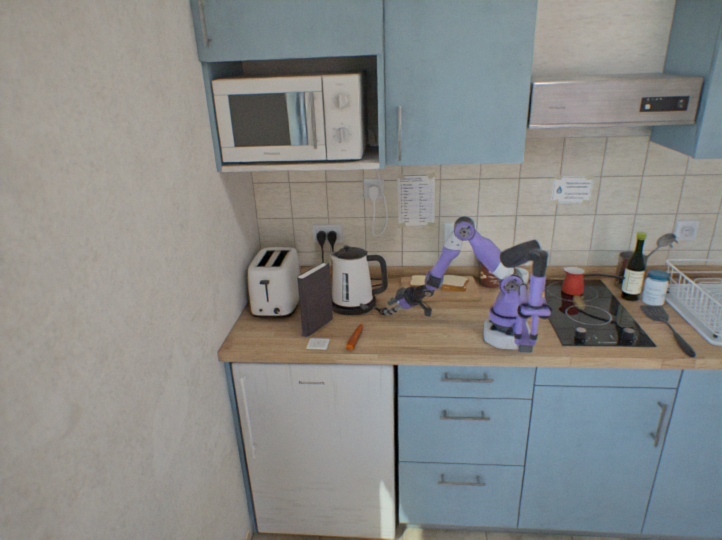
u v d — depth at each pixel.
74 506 0.970
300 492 1.945
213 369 1.675
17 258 0.828
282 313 1.890
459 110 1.619
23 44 0.842
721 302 1.875
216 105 1.623
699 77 1.540
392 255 2.179
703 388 1.642
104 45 1.069
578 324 1.765
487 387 1.714
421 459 1.863
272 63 1.907
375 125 1.963
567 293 1.976
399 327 1.808
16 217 0.826
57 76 0.924
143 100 1.228
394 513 1.957
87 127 1.011
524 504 1.905
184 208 1.456
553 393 1.701
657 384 1.652
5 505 0.803
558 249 2.103
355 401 1.752
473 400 1.740
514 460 1.827
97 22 1.045
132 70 1.179
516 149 1.651
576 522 1.917
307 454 1.866
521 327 1.493
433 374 1.713
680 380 1.640
